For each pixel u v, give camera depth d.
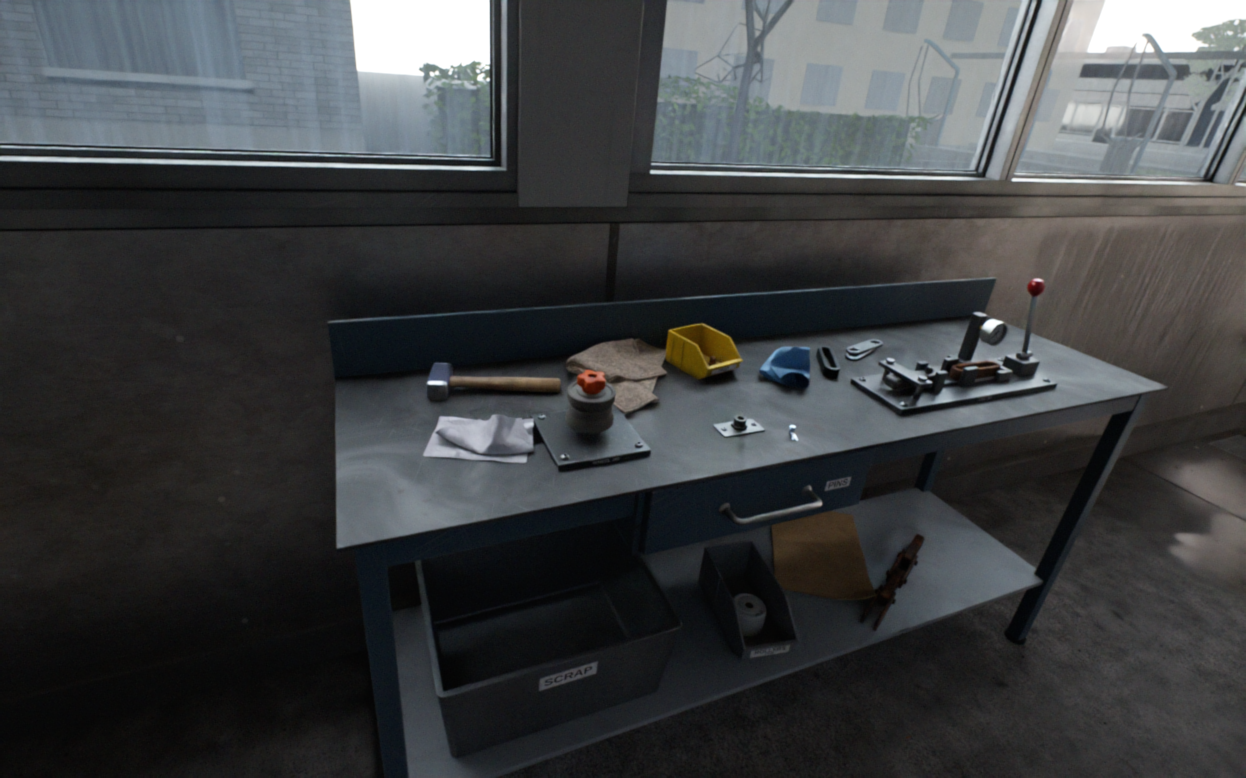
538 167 1.352
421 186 1.288
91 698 1.437
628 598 1.481
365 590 0.874
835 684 1.706
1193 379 3.021
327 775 1.391
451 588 1.462
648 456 1.057
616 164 1.418
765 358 1.484
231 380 1.304
